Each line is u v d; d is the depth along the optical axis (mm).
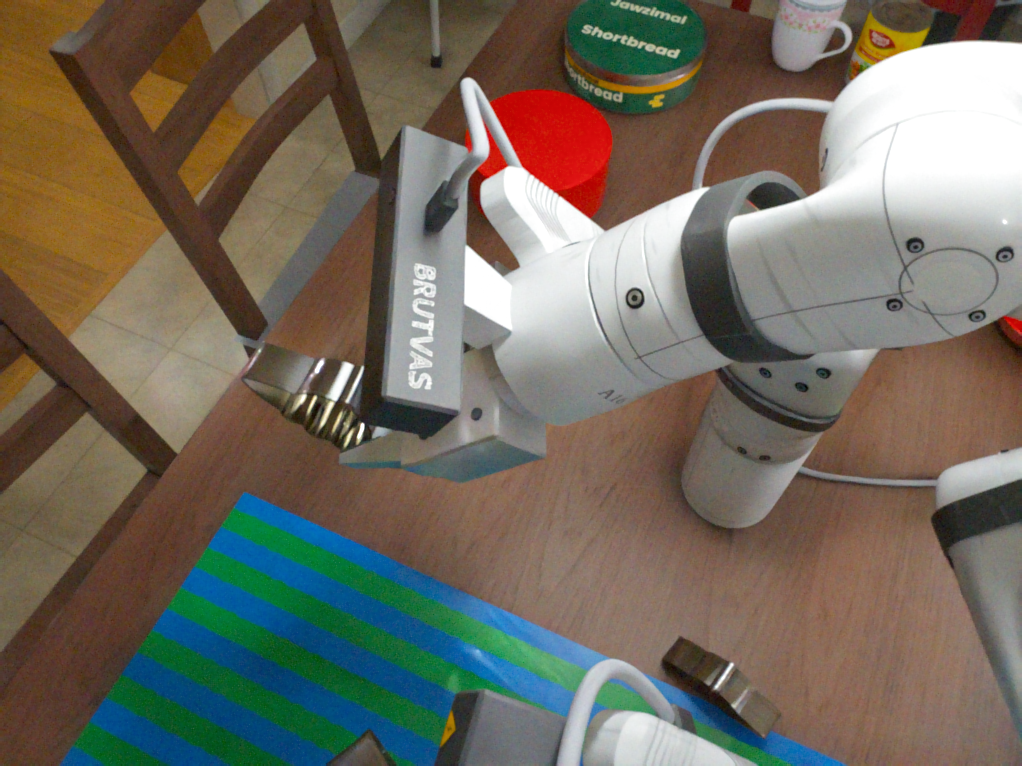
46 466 1614
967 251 229
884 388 839
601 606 720
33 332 848
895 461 794
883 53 1019
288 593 726
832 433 811
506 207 358
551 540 752
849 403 829
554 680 686
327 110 2166
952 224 227
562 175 900
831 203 245
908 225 232
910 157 233
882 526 759
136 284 1856
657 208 315
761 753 656
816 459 796
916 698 678
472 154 281
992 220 224
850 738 662
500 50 1129
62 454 1628
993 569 388
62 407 919
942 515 412
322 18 1174
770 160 1014
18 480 1598
